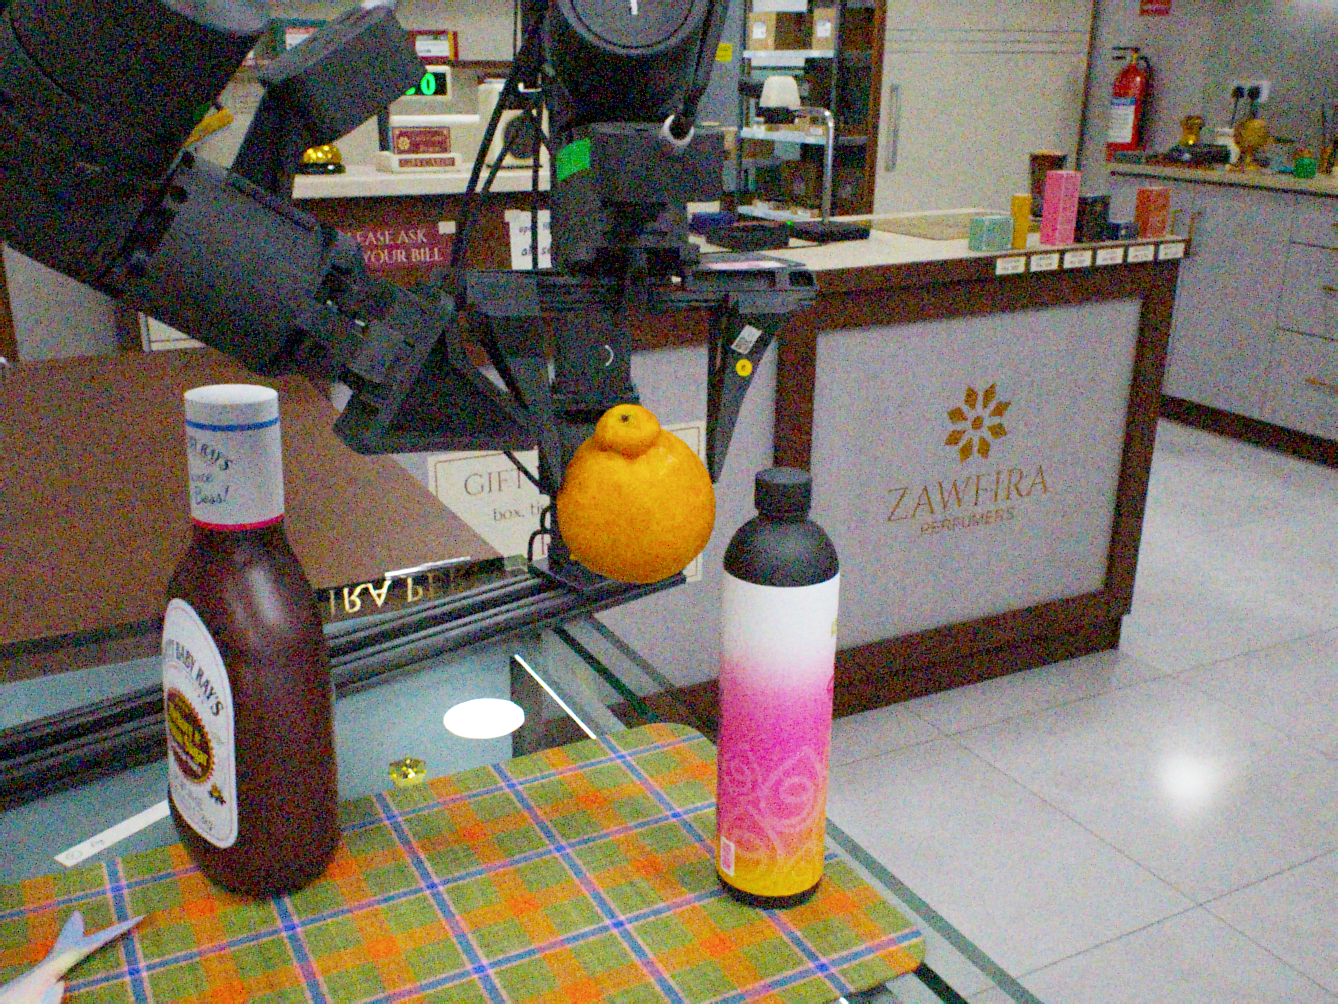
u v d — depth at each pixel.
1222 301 4.450
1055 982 1.866
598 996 0.559
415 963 0.579
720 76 8.157
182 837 0.636
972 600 2.662
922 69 5.018
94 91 0.375
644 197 0.478
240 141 3.998
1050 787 2.365
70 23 0.365
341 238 0.444
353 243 0.447
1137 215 2.592
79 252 0.412
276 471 0.596
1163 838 2.213
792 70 7.311
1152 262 2.584
